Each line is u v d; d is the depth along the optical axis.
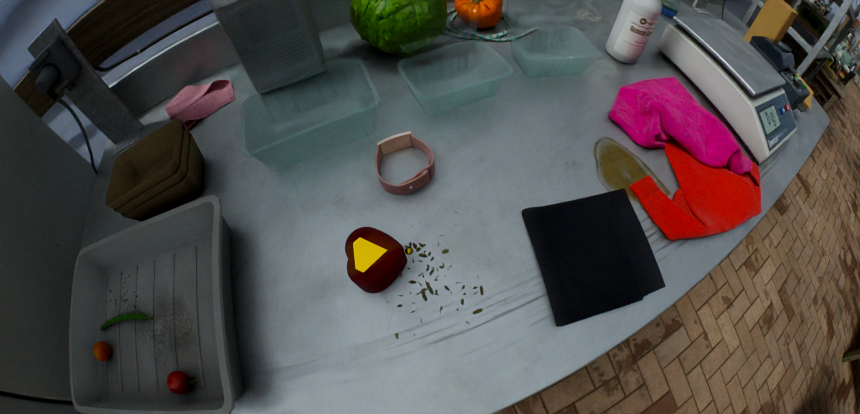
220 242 0.271
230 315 0.267
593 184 0.346
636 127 0.379
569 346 0.262
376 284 0.265
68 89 0.257
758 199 0.306
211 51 0.450
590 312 0.271
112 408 0.174
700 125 0.341
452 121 0.395
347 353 0.266
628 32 0.411
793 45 1.004
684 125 0.338
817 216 1.218
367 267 0.267
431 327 0.277
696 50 0.395
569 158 0.364
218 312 0.234
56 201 0.329
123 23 0.325
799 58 1.014
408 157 0.369
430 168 0.333
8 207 0.194
